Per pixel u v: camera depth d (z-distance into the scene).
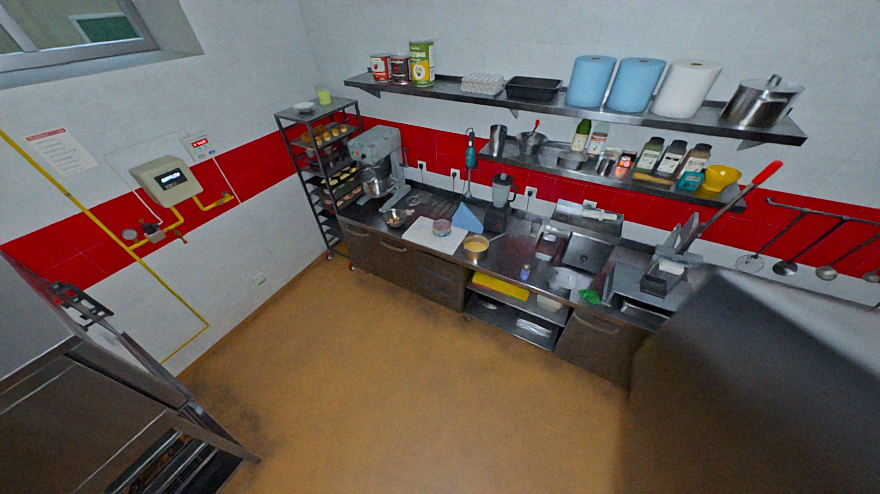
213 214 2.154
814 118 1.298
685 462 0.199
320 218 3.099
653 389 0.276
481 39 1.752
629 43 1.442
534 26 1.587
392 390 2.227
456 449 1.934
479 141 2.170
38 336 0.922
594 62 1.361
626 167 1.679
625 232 2.043
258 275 2.615
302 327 2.665
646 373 0.302
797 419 0.136
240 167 2.216
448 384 2.246
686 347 0.247
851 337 0.141
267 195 2.483
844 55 1.162
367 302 2.851
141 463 1.318
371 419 2.084
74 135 1.470
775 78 1.283
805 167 1.406
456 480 1.815
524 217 2.366
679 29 1.333
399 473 1.850
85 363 0.995
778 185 1.493
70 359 0.936
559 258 2.037
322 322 2.698
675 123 1.312
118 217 1.707
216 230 2.208
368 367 2.366
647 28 1.380
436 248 2.132
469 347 2.467
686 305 0.271
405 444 1.965
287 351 2.494
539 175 2.100
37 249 1.483
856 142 1.282
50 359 0.895
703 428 0.194
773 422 0.147
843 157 1.327
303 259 3.071
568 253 1.900
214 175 2.078
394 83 1.969
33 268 1.492
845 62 1.170
